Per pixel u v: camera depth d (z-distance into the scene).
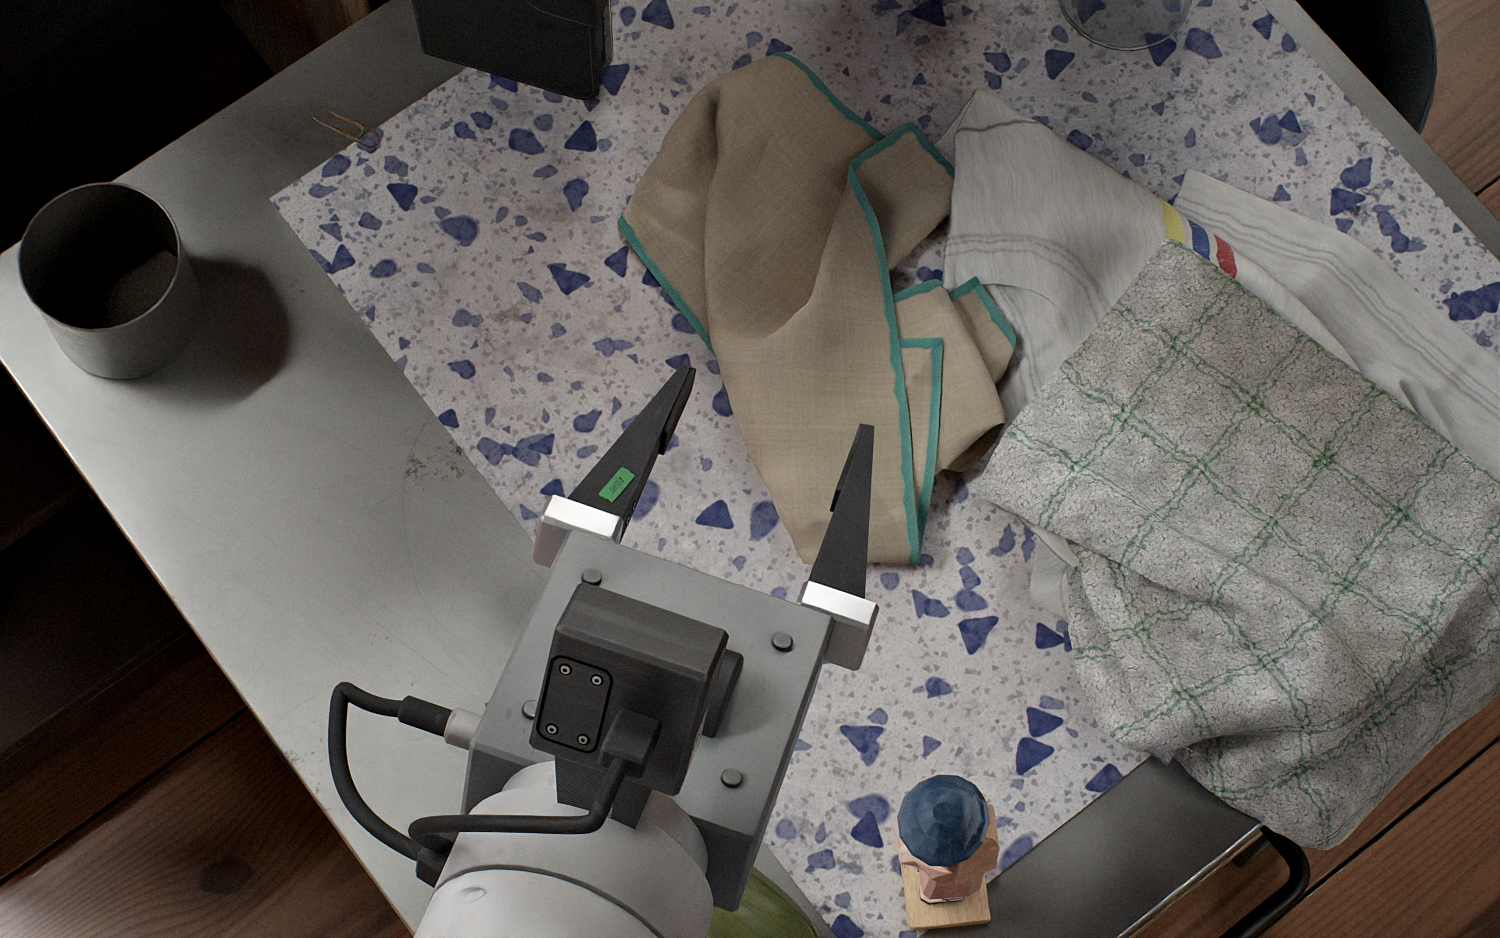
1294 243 1.153
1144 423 1.106
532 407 1.126
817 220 1.151
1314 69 1.186
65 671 1.756
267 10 1.440
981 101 1.164
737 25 1.187
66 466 1.496
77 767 1.868
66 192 1.093
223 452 1.118
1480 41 2.078
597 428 1.124
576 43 1.125
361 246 1.149
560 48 1.134
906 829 0.953
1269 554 1.092
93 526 1.789
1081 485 1.087
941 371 1.119
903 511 1.100
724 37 1.185
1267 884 1.858
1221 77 1.184
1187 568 1.065
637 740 0.671
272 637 1.092
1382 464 1.101
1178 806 1.077
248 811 1.861
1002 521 1.114
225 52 1.358
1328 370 1.110
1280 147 1.173
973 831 0.944
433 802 1.071
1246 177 1.168
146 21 1.275
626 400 1.128
